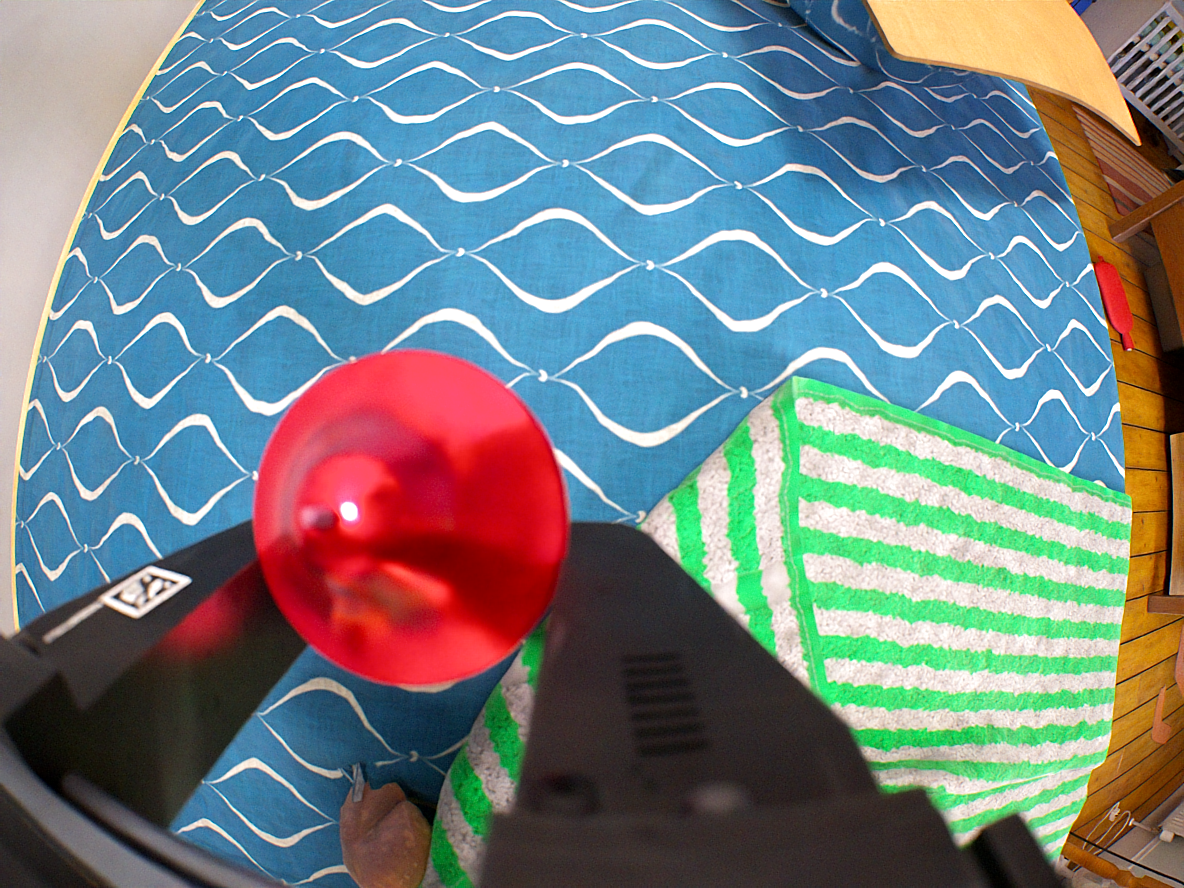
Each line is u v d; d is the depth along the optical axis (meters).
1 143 0.127
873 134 0.254
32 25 0.101
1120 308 1.159
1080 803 0.192
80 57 0.167
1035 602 0.214
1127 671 1.015
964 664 0.205
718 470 0.195
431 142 0.231
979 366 0.235
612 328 0.222
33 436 0.188
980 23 0.146
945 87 0.252
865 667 0.203
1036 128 0.277
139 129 0.224
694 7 0.262
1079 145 1.351
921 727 0.200
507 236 0.225
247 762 0.178
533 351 0.218
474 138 0.233
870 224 0.242
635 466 0.214
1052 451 0.233
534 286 0.222
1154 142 1.499
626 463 0.214
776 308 0.229
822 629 0.205
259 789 0.176
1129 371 1.177
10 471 0.195
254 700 0.073
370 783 0.164
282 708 0.181
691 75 0.250
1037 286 0.250
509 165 0.231
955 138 0.263
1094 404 0.240
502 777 0.160
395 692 0.190
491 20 0.248
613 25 0.253
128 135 0.222
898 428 0.221
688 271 0.229
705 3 0.263
